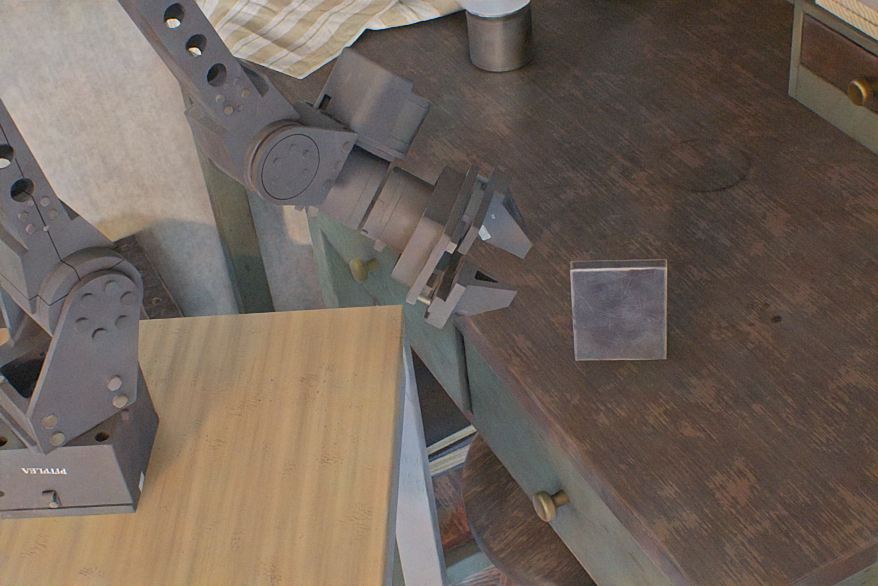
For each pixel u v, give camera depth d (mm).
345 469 959
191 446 991
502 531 1348
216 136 919
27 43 1832
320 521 925
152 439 994
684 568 903
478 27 1373
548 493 1115
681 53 1392
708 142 1268
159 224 2084
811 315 1076
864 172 1210
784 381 1024
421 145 1311
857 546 903
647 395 1027
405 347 1084
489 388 1153
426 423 2044
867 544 904
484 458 1424
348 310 1089
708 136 1276
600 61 1395
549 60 1407
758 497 942
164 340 1084
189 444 993
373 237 1026
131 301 887
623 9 1472
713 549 912
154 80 1948
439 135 1321
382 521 919
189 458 982
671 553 913
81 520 947
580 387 1040
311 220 1518
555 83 1372
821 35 1234
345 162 1005
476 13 1361
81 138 1945
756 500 940
